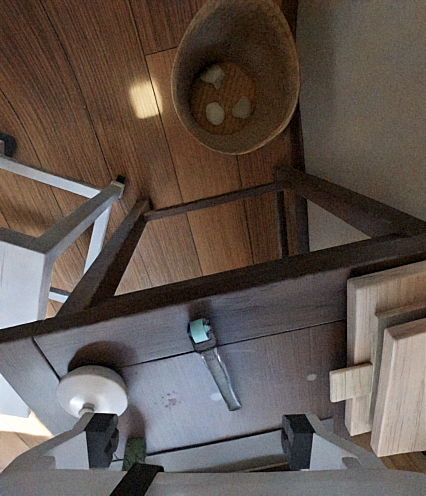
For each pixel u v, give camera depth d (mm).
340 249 367
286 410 344
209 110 781
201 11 506
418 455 329
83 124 820
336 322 282
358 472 82
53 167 872
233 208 979
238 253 1063
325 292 263
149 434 348
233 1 515
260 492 74
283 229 832
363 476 80
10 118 800
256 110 810
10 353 273
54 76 761
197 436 356
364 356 274
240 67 769
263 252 1068
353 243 373
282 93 640
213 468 391
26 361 279
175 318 266
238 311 267
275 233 1035
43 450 98
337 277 256
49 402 310
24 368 283
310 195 656
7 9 721
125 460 323
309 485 76
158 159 887
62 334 266
